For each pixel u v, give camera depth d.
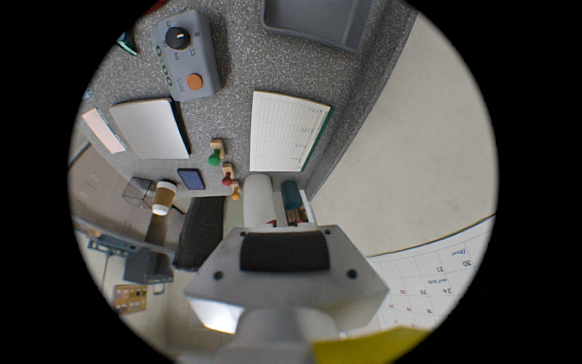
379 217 0.188
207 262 0.064
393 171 0.162
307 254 0.063
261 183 0.347
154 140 0.181
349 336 0.190
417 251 0.111
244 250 0.066
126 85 0.098
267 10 0.086
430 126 0.098
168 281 1.246
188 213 1.427
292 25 0.107
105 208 0.584
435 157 0.097
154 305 1.063
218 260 0.068
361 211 0.233
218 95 0.174
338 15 0.094
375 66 0.139
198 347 0.976
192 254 1.057
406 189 0.140
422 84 0.092
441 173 0.091
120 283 0.681
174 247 1.634
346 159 0.276
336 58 0.152
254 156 0.289
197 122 0.201
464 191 0.064
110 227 0.603
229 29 0.100
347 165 0.274
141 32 0.055
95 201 0.482
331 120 0.259
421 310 0.073
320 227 0.110
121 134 0.152
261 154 0.288
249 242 0.070
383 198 0.182
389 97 0.147
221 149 0.246
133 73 0.092
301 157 0.323
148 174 0.264
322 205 0.399
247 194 0.328
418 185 0.122
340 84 0.191
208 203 1.564
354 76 0.179
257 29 0.108
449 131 0.076
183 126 0.198
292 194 0.391
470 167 0.057
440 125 0.085
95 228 0.444
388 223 0.169
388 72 0.126
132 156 0.202
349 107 0.222
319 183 0.378
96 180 0.508
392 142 0.159
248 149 0.286
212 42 0.108
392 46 0.098
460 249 0.057
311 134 0.266
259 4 0.080
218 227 1.505
